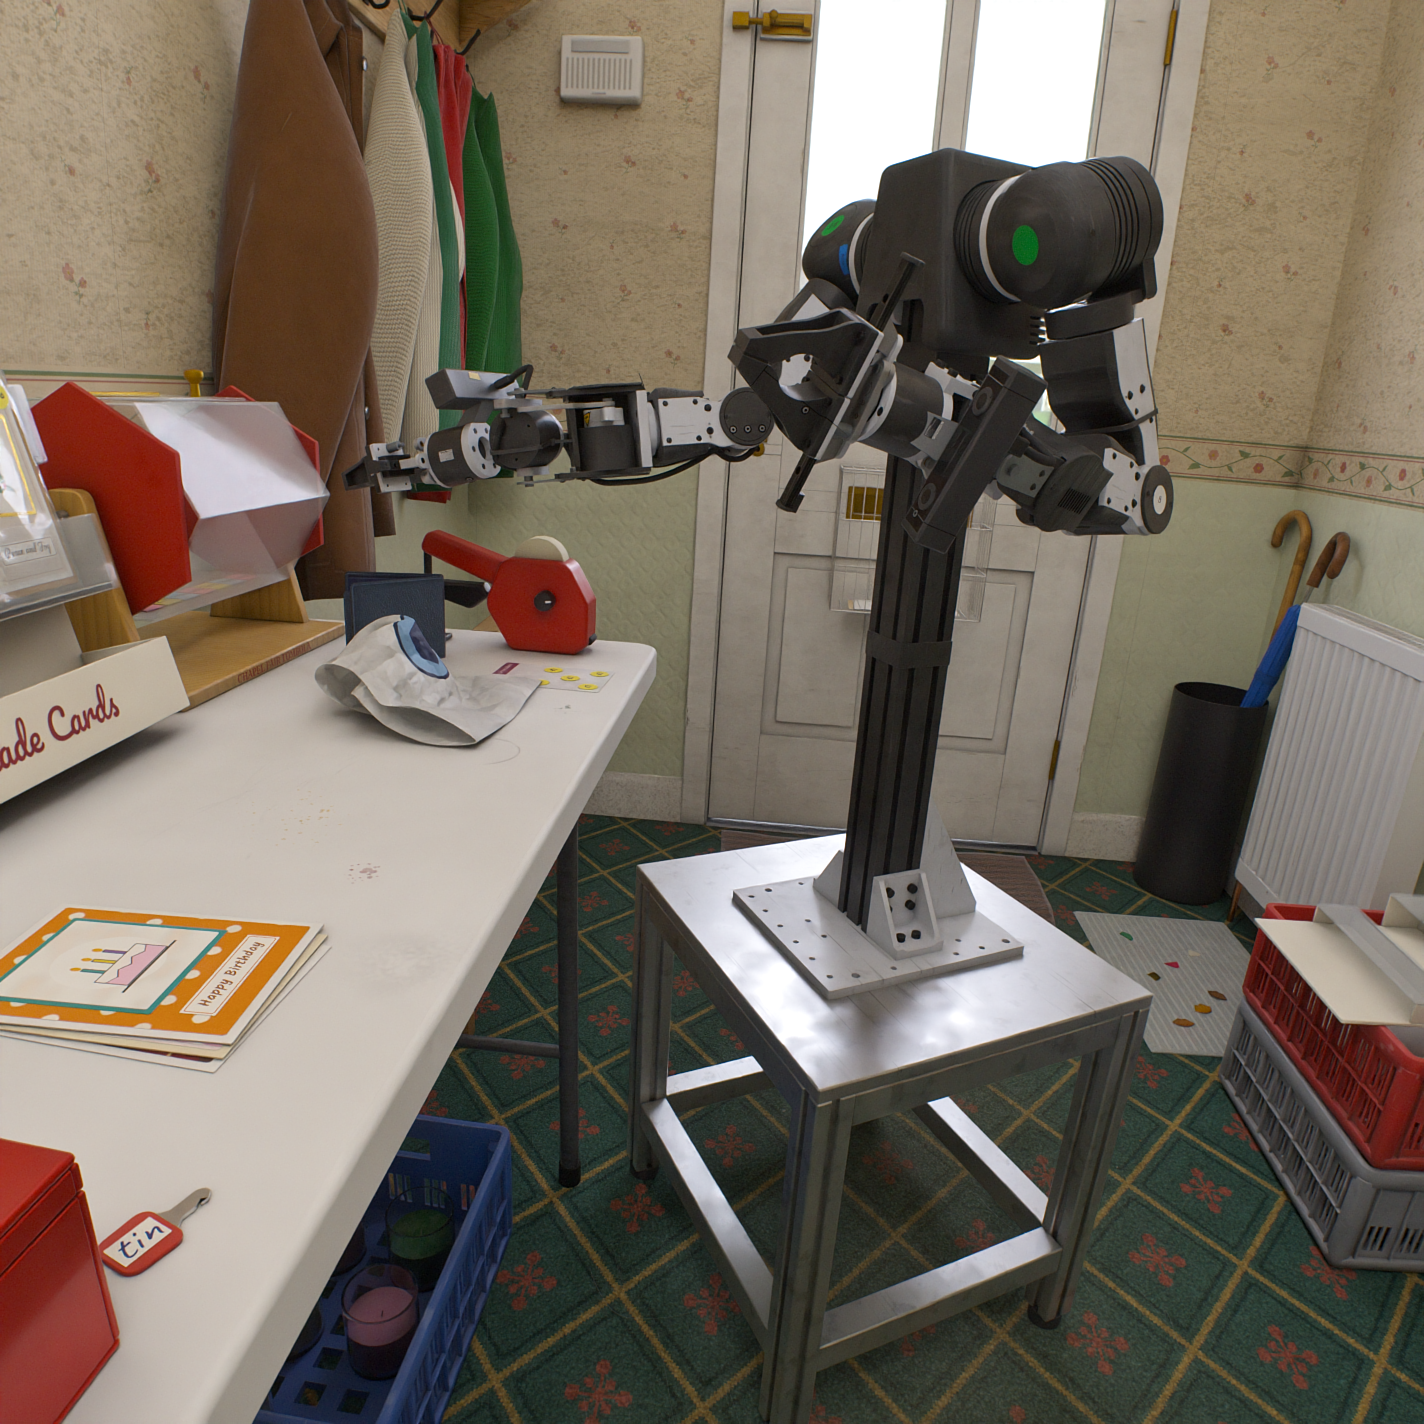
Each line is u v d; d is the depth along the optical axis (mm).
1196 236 1956
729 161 1982
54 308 945
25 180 886
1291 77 1847
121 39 988
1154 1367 1076
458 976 485
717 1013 1700
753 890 1129
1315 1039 1316
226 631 1048
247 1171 351
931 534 630
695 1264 1190
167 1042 413
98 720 674
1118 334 735
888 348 607
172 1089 389
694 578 2264
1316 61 1833
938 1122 1279
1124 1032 980
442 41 1663
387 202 1498
